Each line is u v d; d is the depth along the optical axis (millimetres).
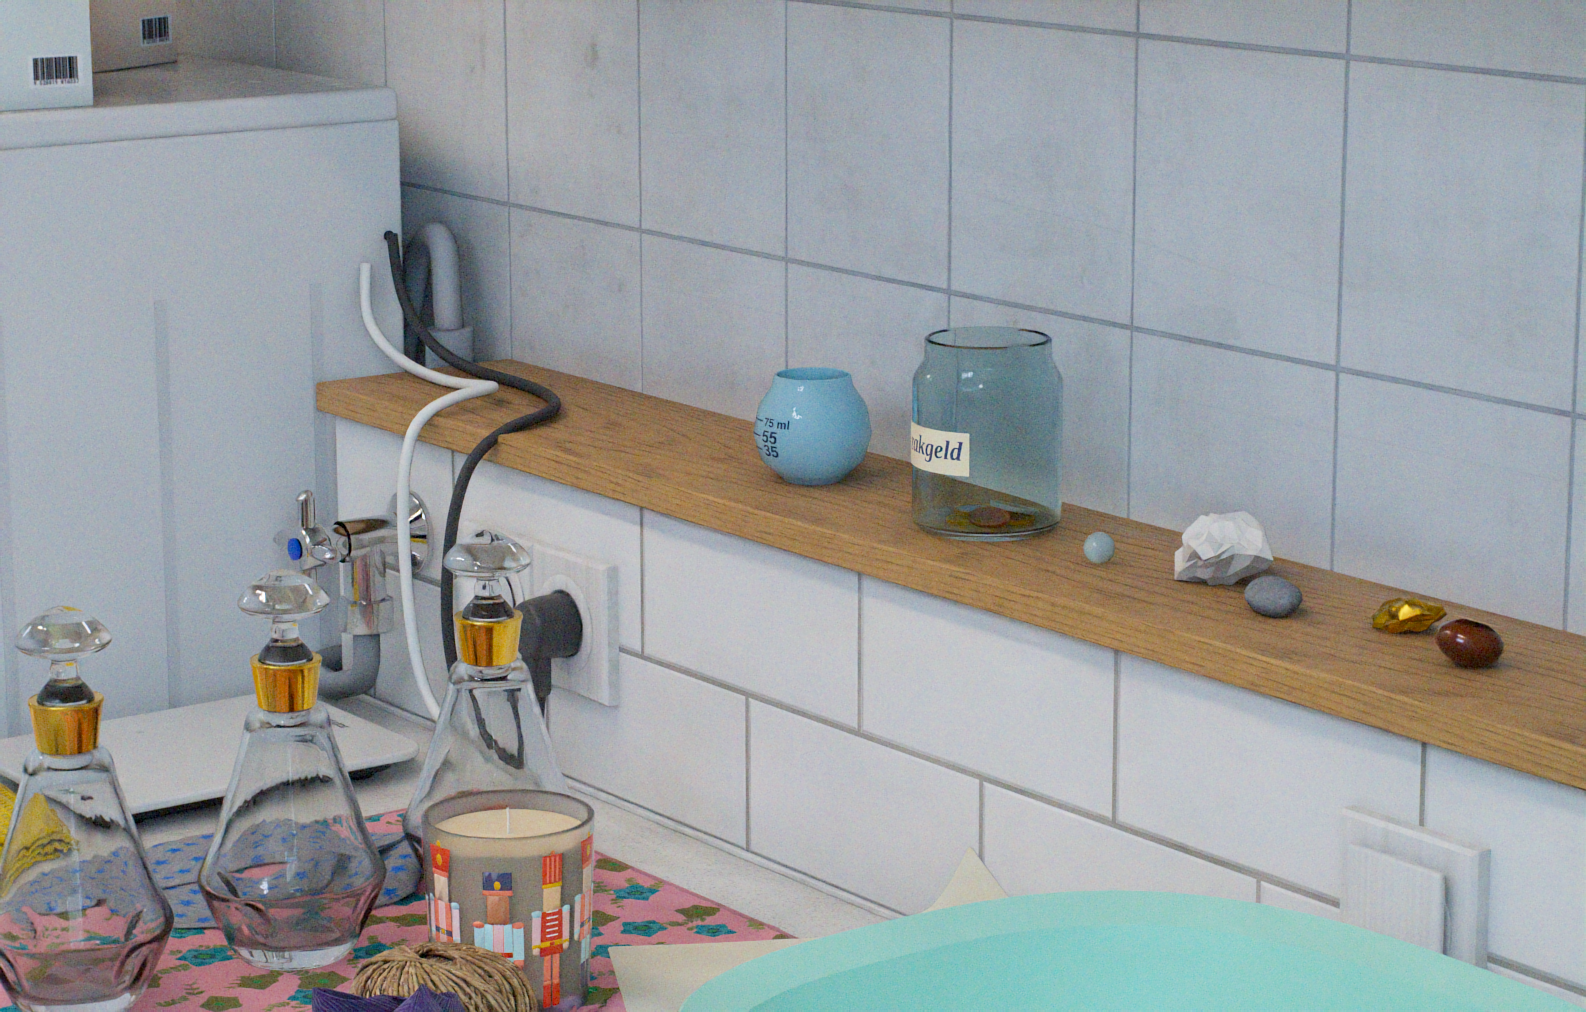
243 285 2377
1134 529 1954
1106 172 1960
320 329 2415
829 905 1992
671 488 2065
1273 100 1853
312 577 2279
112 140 2308
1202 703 1755
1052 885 1861
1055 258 2001
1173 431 1943
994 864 1896
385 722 2345
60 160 2288
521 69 2397
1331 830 1696
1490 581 1778
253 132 2364
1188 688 1761
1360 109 1807
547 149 2385
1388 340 1811
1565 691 1640
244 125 2359
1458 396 1779
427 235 2441
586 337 2377
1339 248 1830
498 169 2434
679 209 2276
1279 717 1714
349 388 2351
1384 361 1815
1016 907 1565
